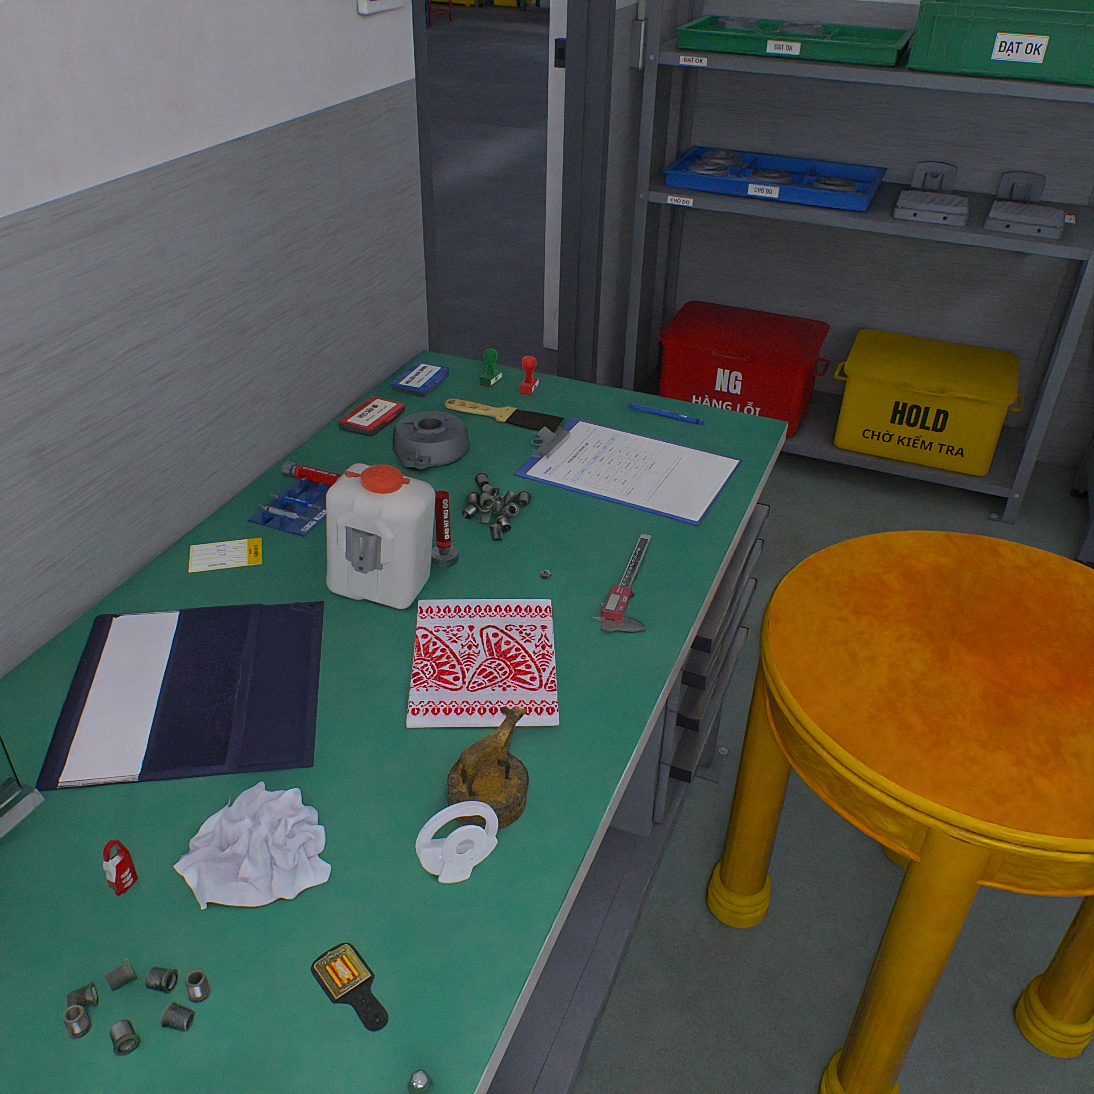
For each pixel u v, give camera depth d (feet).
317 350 5.667
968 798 4.014
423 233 6.482
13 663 4.138
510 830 3.435
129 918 3.124
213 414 4.952
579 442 5.675
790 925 6.328
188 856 3.249
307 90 5.038
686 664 5.103
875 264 10.880
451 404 5.985
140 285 4.299
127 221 4.148
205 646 4.147
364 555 4.196
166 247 4.389
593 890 5.747
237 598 4.459
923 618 4.961
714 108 10.677
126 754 3.658
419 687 3.942
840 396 11.684
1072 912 6.450
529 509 5.110
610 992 5.385
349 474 4.161
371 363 6.256
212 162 4.530
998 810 3.966
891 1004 4.684
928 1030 5.779
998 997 5.956
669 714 5.233
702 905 6.436
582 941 5.477
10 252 3.666
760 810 5.745
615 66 9.016
